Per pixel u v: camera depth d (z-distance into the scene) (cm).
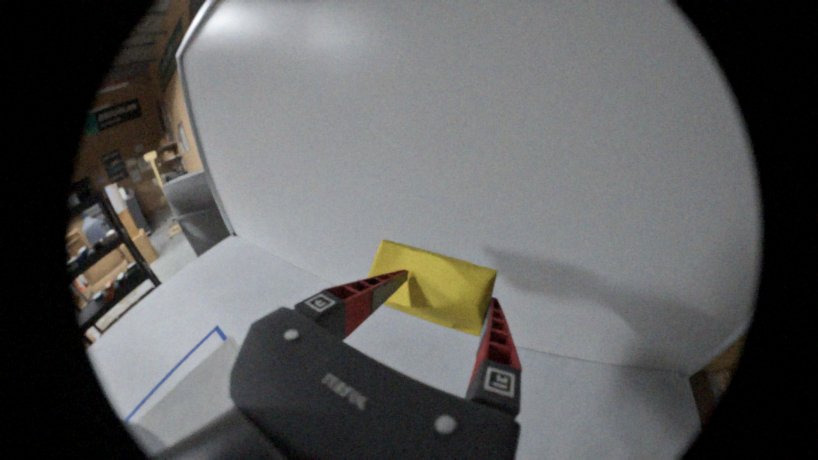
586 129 18.6
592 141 18.9
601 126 17.5
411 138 28.8
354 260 50.3
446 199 31.8
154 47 164.9
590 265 26.6
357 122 30.6
